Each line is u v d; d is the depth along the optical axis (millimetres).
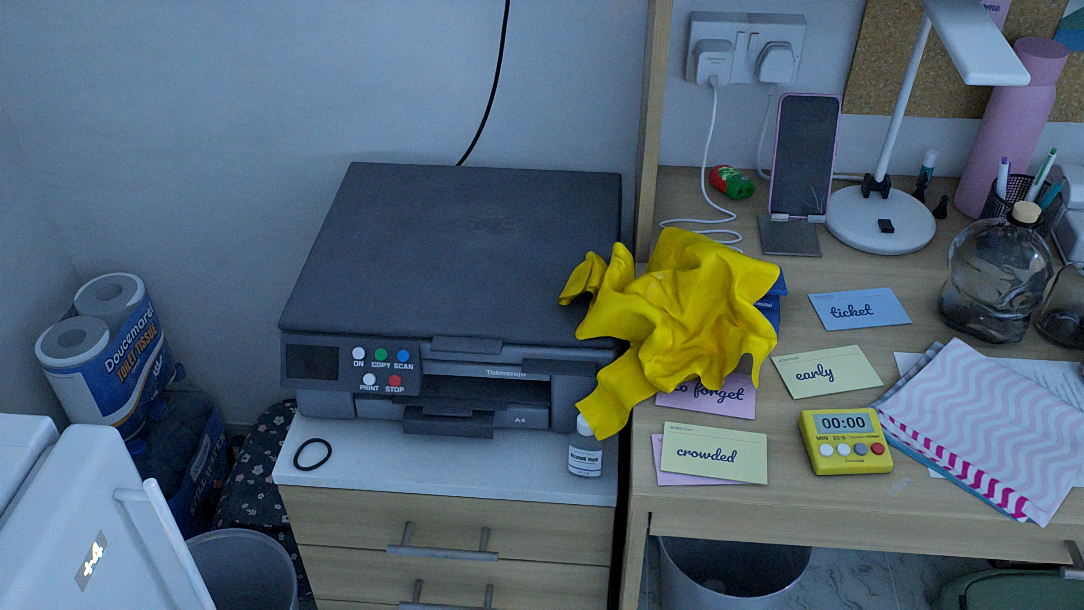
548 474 1070
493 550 1143
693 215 1227
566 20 1198
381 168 1272
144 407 1498
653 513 947
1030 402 950
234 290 1577
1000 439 914
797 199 1135
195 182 1429
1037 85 1083
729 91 1246
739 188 1239
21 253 1427
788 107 1103
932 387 967
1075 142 1252
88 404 1398
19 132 1394
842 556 1669
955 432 922
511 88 1272
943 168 1297
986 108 1150
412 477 1068
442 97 1291
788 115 1106
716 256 975
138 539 870
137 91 1327
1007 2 1112
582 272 1048
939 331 1050
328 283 1081
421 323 1027
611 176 1253
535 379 1049
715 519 944
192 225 1488
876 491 878
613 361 1021
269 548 1403
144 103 1340
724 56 1138
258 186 1423
